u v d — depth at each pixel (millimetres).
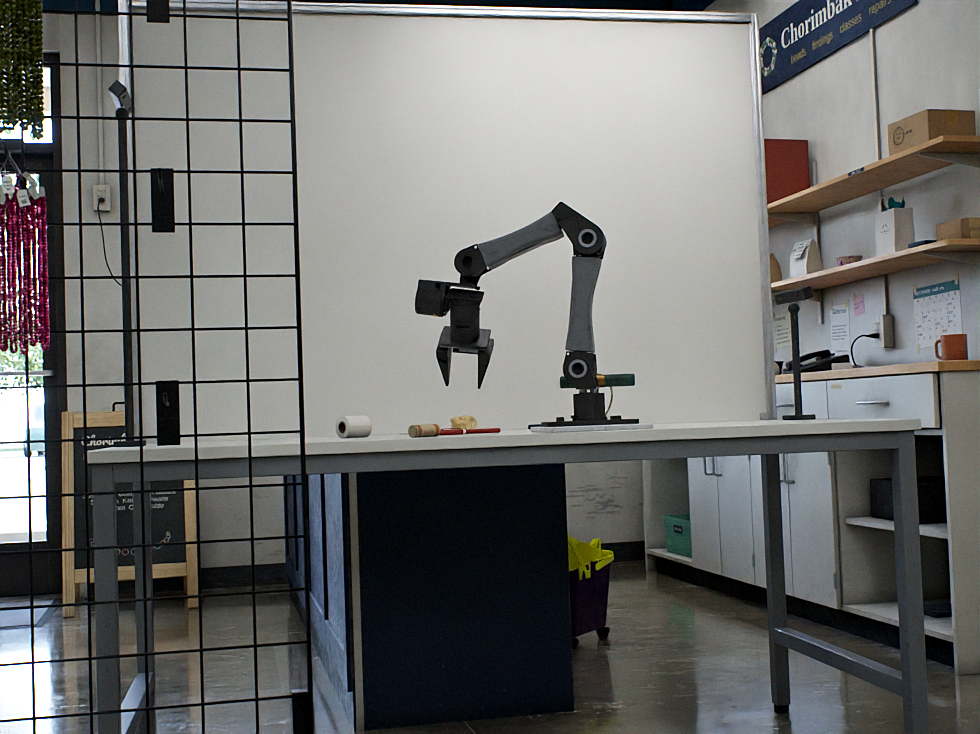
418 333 3073
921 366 3608
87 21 5953
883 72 4597
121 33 2958
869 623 4071
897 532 2520
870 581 4159
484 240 3114
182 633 4690
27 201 1684
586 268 2482
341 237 3050
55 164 5930
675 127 3221
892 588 4176
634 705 3288
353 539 3142
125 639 4602
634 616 4704
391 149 3083
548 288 3138
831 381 4136
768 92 5532
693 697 3354
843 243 4917
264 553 6015
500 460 2356
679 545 5722
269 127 3031
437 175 3101
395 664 3150
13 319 1687
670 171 3213
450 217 3101
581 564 4088
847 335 4902
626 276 3177
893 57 4528
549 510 3261
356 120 3070
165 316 2964
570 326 2486
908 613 2491
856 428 2480
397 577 3162
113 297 5916
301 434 1778
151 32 2990
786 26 5317
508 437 2350
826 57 5012
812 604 4455
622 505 6436
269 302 3010
